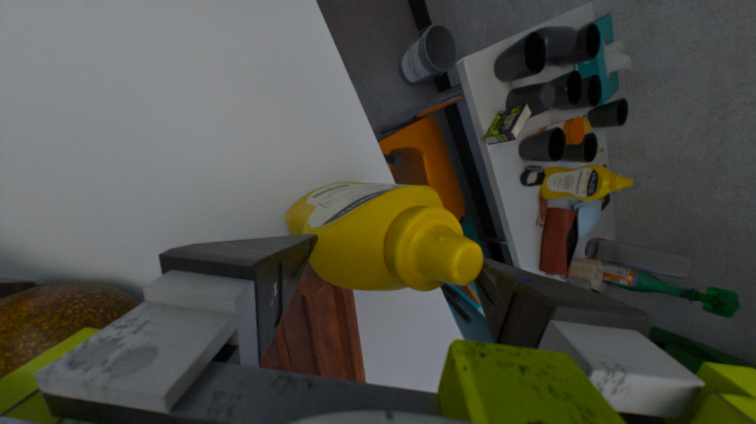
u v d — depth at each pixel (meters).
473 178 1.537
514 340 0.073
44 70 0.157
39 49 0.155
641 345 0.055
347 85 0.252
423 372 0.358
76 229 0.173
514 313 0.076
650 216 0.912
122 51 0.173
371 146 0.273
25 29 0.151
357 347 0.222
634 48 0.724
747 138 0.646
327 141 0.250
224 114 0.206
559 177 0.669
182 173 0.198
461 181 1.574
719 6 0.578
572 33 0.559
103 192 0.177
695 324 0.978
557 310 0.059
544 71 0.659
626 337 0.057
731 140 0.669
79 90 0.165
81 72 0.165
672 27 0.649
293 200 0.241
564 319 0.060
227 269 0.062
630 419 0.051
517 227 0.689
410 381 0.347
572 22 0.693
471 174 1.532
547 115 0.690
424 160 0.433
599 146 0.784
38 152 0.160
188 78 0.192
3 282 0.128
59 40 0.158
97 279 0.181
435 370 0.369
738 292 0.822
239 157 0.215
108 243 0.182
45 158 0.162
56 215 0.168
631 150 0.856
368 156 0.273
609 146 0.900
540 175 0.674
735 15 0.568
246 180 0.220
